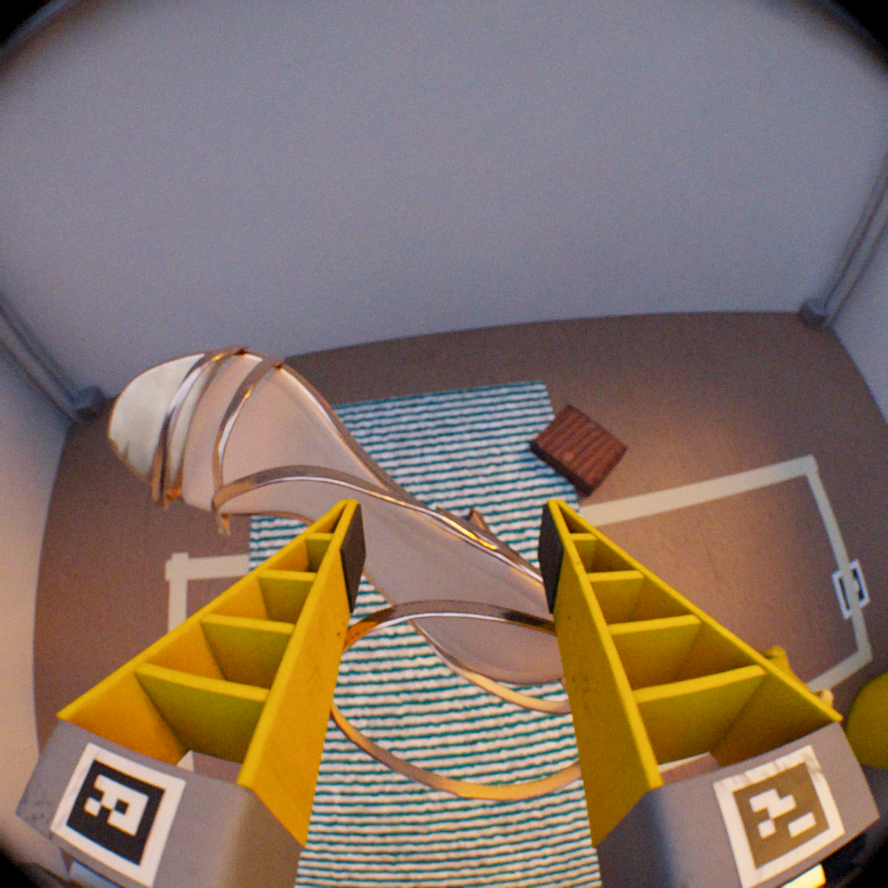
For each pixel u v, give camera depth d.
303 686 0.067
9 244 0.311
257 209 0.396
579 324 0.594
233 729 0.062
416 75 0.303
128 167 0.308
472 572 0.157
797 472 0.465
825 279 0.542
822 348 0.571
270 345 0.564
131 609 0.419
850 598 0.374
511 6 0.246
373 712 0.368
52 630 0.397
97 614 0.413
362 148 0.361
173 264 0.424
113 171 0.305
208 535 0.465
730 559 0.421
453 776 0.334
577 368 0.556
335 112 0.324
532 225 0.463
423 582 0.166
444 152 0.377
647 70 0.296
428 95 0.322
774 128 0.328
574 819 0.303
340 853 0.292
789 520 0.436
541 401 0.528
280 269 0.467
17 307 0.387
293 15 0.230
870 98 0.231
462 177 0.404
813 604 0.381
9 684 0.309
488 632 0.157
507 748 0.346
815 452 0.477
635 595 0.086
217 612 0.076
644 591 0.085
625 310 0.594
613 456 0.470
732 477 0.469
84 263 0.381
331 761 0.343
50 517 0.479
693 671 0.072
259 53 0.255
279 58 0.264
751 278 0.546
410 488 0.480
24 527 0.425
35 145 0.234
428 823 0.310
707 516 0.449
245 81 0.275
